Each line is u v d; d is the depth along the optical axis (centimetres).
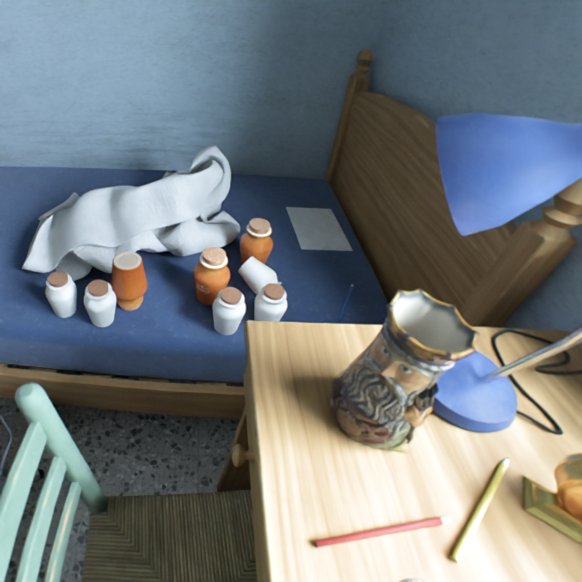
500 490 38.4
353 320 94.6
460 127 33.5
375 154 118.9
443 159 33.6
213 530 59.4
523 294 62.2
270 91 144.8
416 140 94.2
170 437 116.3
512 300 63.3
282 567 33.6
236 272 109.1
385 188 112.0
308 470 41.1
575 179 30.2
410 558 33.9
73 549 90.7
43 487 42.2
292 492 39.3
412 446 42.6
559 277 60.1
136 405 100.0
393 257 105.8
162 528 59.7
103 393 97.4
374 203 119.1
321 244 119.1
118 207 110.2
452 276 79.1
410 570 33.1
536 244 56.2
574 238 54.9
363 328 57.6
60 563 44.7
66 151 167.9
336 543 34.7
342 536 35.1
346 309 97.7
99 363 95.8
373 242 118.8
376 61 130.8
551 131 29.8
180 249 106.6
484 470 40.0
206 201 114.9
